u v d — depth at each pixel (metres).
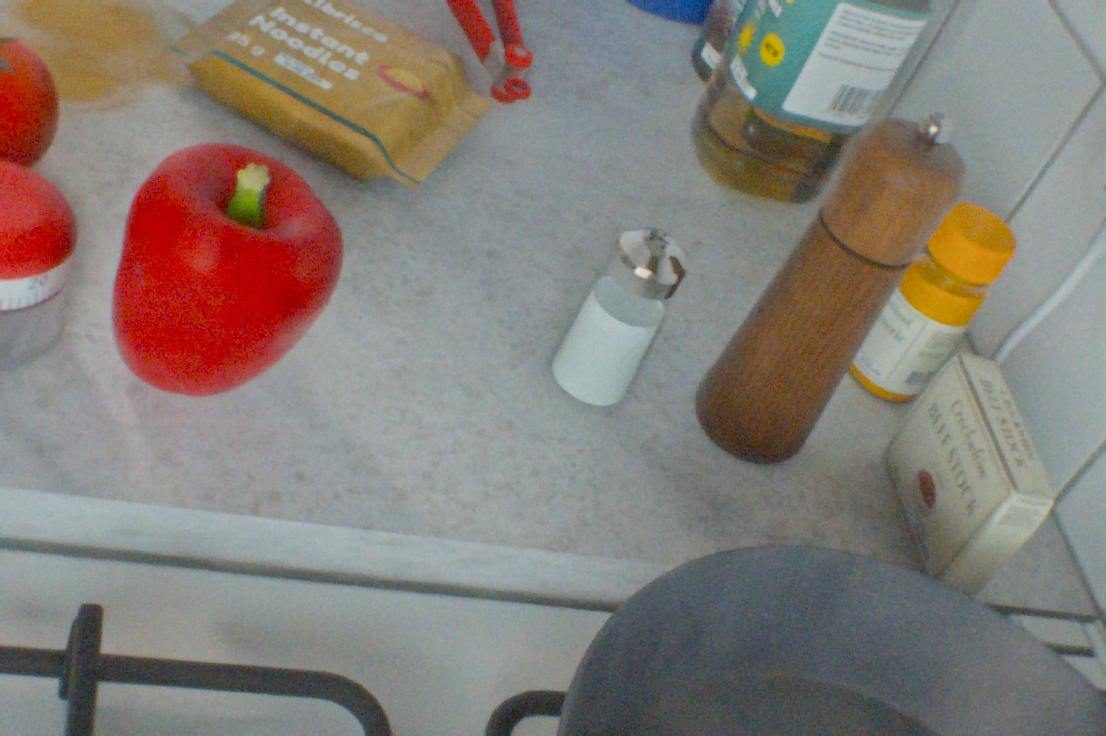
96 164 0.671
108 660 0.503
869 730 0.561
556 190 0.786
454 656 0.577
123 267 0.552
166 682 0.509
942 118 0.591
